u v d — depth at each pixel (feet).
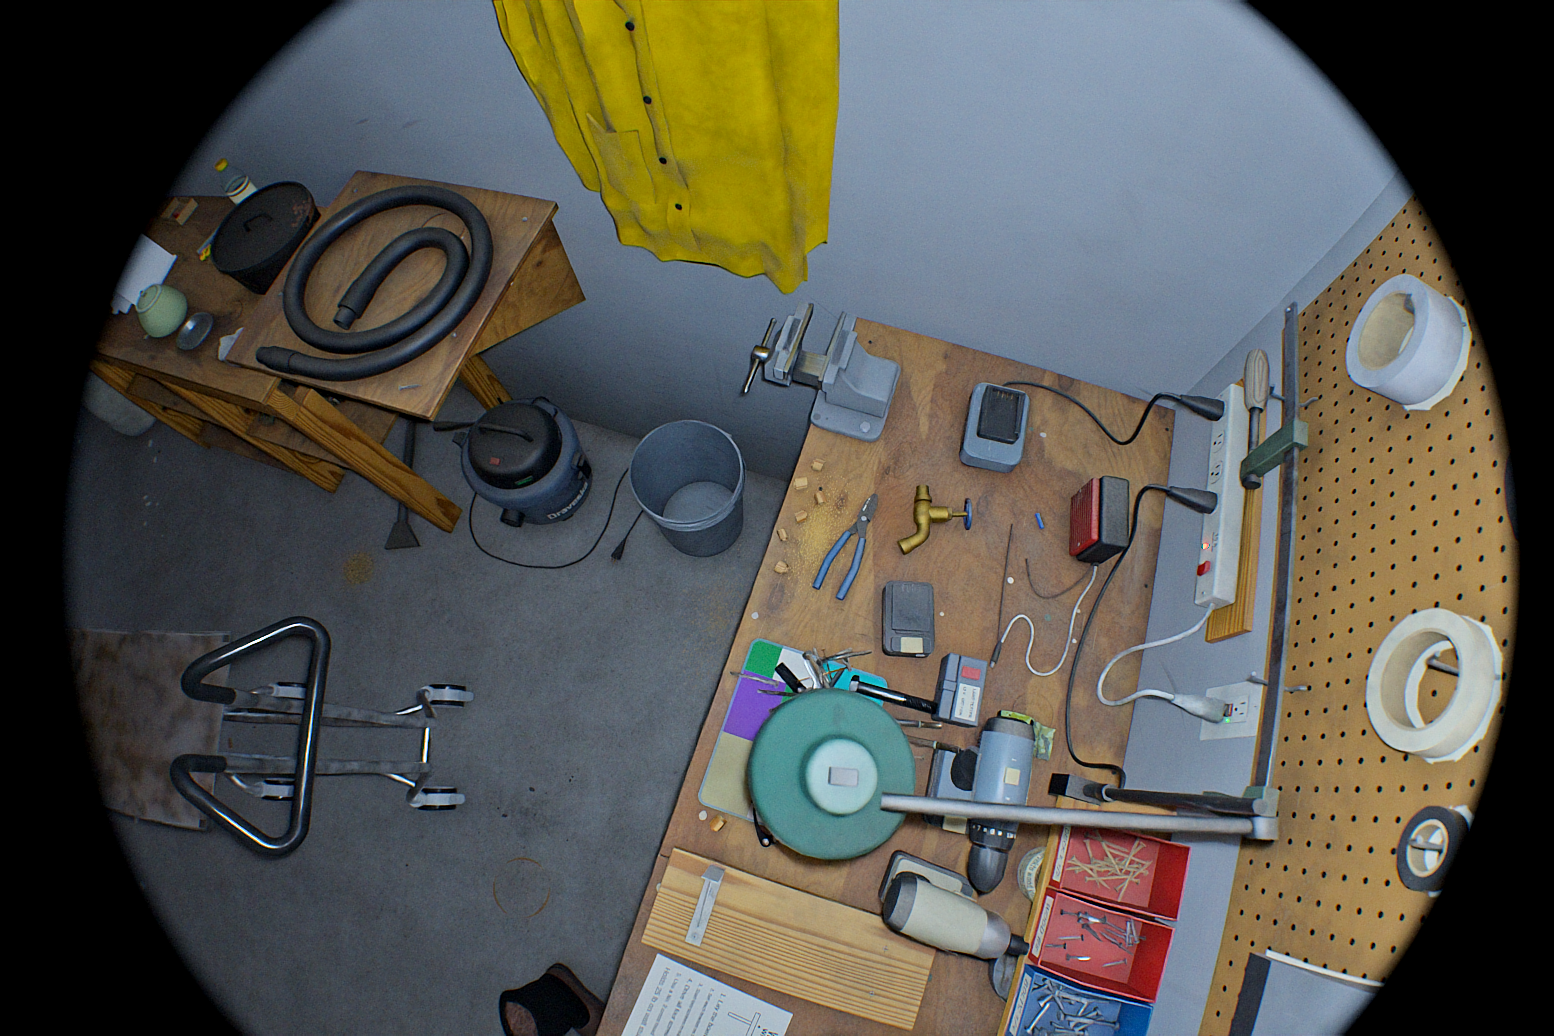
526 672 6.155
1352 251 2.245
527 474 5.685
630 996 2.777
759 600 3.342
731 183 2.946
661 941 2.798
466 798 5.794
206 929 5.312
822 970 2.764
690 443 5.976
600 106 2.754
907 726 3.122
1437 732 1.231
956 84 2.397
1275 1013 1.403
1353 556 1.838
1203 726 2.511
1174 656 2.945
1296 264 2.568
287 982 5.217
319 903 5.465
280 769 3.389
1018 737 2.340
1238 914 1.841
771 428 5.743
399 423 6.986
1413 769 1.371
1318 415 2.193
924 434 3.636
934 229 3.153
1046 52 2.151
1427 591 1.493
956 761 2.867
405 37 2.785
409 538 6.485
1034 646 3.271
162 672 3.175
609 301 4.644
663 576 6.449
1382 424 1.827
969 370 3.765
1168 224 2.656
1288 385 2.271
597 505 6.680
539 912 5.501
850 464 3.579
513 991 4.458
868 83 2.512
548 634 6.268
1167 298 3.043
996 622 3.309
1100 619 3.313
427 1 2.550
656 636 6.265
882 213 3.162
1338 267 2.337
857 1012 2.708
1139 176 2.495
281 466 6.562
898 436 3.632
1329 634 1.857
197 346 4.016
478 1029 5.177
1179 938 2.196
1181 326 3.175
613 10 2.191
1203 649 2.715
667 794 5.824
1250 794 1.835
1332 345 2.185
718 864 2.902
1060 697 3.192
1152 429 3.655
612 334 5.071
